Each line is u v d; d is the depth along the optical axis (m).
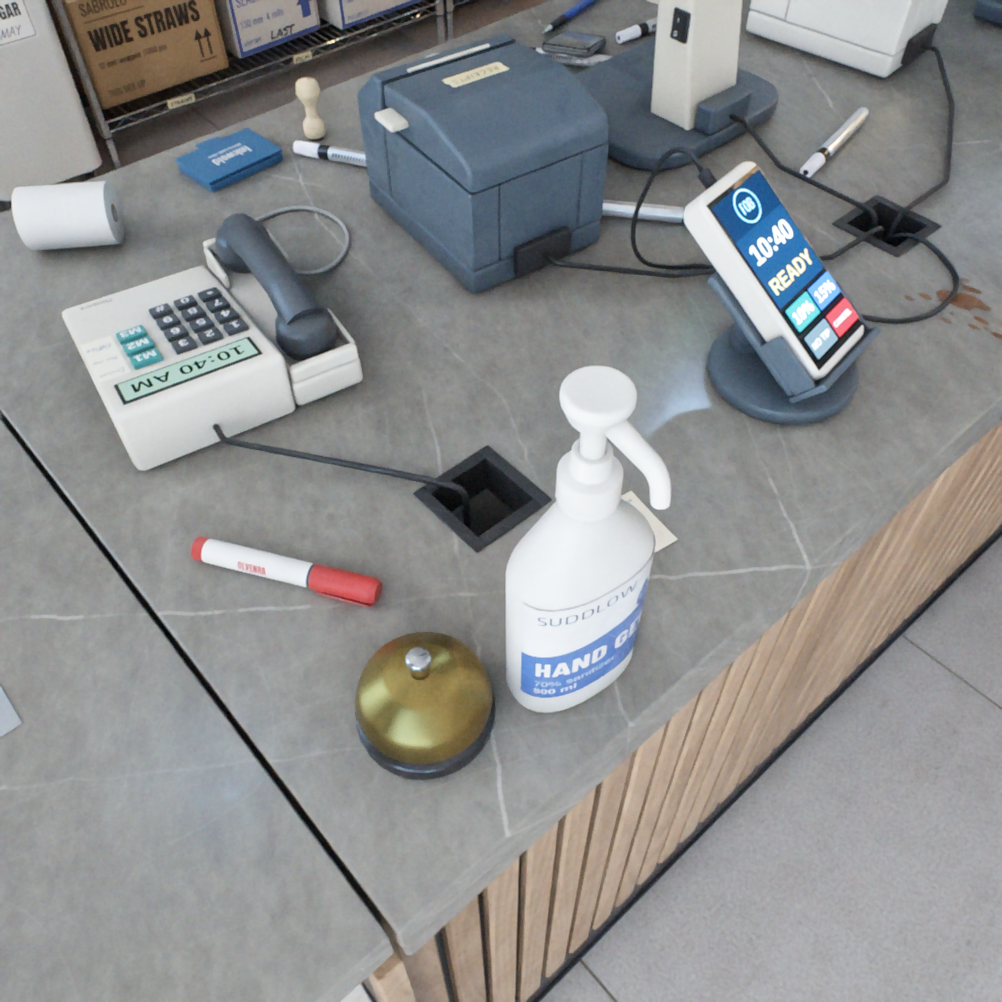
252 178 0.956
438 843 0.515
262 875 0.505
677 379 0.758
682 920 1.345
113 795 0.535
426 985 0.757
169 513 0.669
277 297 0.712
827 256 0.849
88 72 2.476
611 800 0.823
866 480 0.686
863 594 1.091
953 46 1.133
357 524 0.662
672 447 0.709
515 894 0.783
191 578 0.632
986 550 1.769
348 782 0.538
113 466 0.699
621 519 0.464
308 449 0.709
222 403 0.687
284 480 0.689
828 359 0.691
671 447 0.709
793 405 0.715
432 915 0.507
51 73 2.259
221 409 0.690
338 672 0.585
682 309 0.816
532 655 0.509
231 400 0.690
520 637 0.504
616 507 0.461
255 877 0.504
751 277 0.671
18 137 2.296
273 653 0.594
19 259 0.867
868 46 1.064
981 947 1.323
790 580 0.628
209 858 0.511
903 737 1.526
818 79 1.085
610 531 0.458
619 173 0.959
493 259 0.806
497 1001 1.028
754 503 0.672
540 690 0.538
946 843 1.415
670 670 0.584
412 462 0.700
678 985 1.291
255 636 0.602
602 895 1.106
